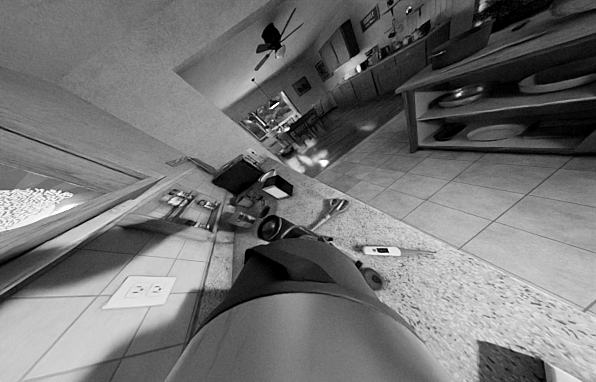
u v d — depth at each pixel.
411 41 2.269
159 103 1.049
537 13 0.663
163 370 0.232
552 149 0.738
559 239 0.579
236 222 0.590
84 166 0.255
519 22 0.702
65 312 0.220
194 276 0.395
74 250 0.285
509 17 0.722
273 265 0.059
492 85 0.827
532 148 0.790
